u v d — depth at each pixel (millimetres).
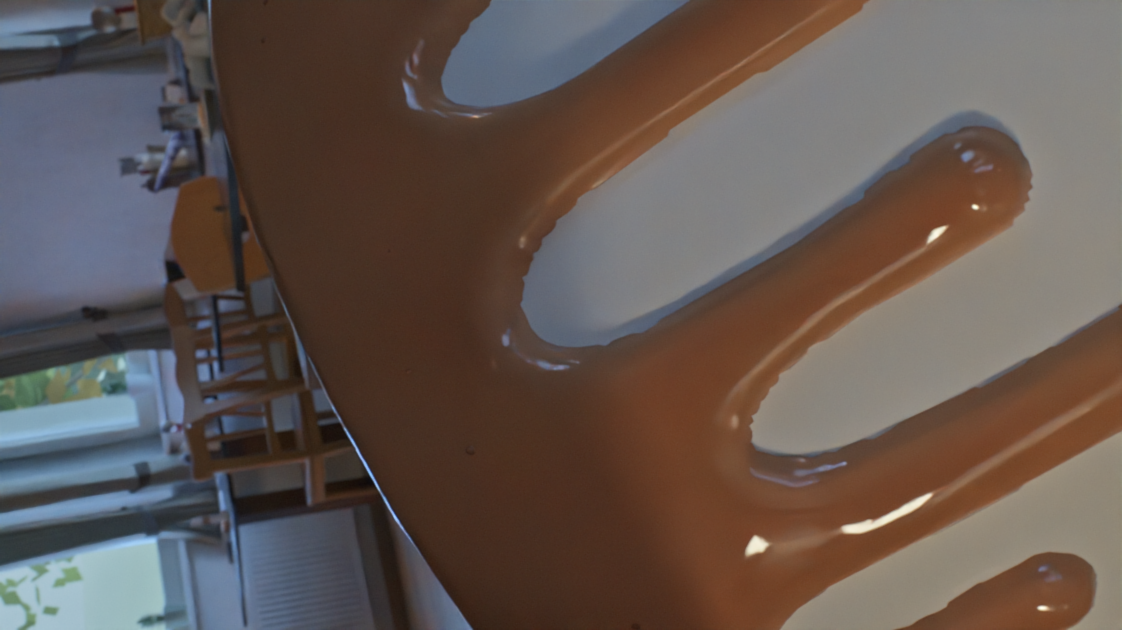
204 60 3674
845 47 94
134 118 6817
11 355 7722
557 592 102
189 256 4522
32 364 7813
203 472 6993
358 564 8799
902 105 93
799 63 95
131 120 6823
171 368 8295
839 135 94
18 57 6250
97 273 7568
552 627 103
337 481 8335
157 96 6745
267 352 6697
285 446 7805
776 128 95
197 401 6591
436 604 7652
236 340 7276
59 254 7403
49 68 6367
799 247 95
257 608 8636
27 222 7185
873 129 94
